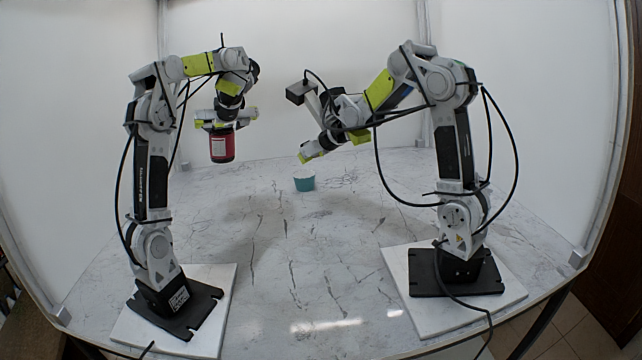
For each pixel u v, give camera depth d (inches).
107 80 22.46
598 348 20.94
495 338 36.65
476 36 27.34
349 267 19.25
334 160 43.26
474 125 33.08
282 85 42.30
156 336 11.96
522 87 21.68
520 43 19.72
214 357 11.34
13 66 6.88
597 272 30.81
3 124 7.05
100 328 11.41
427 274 16.52
